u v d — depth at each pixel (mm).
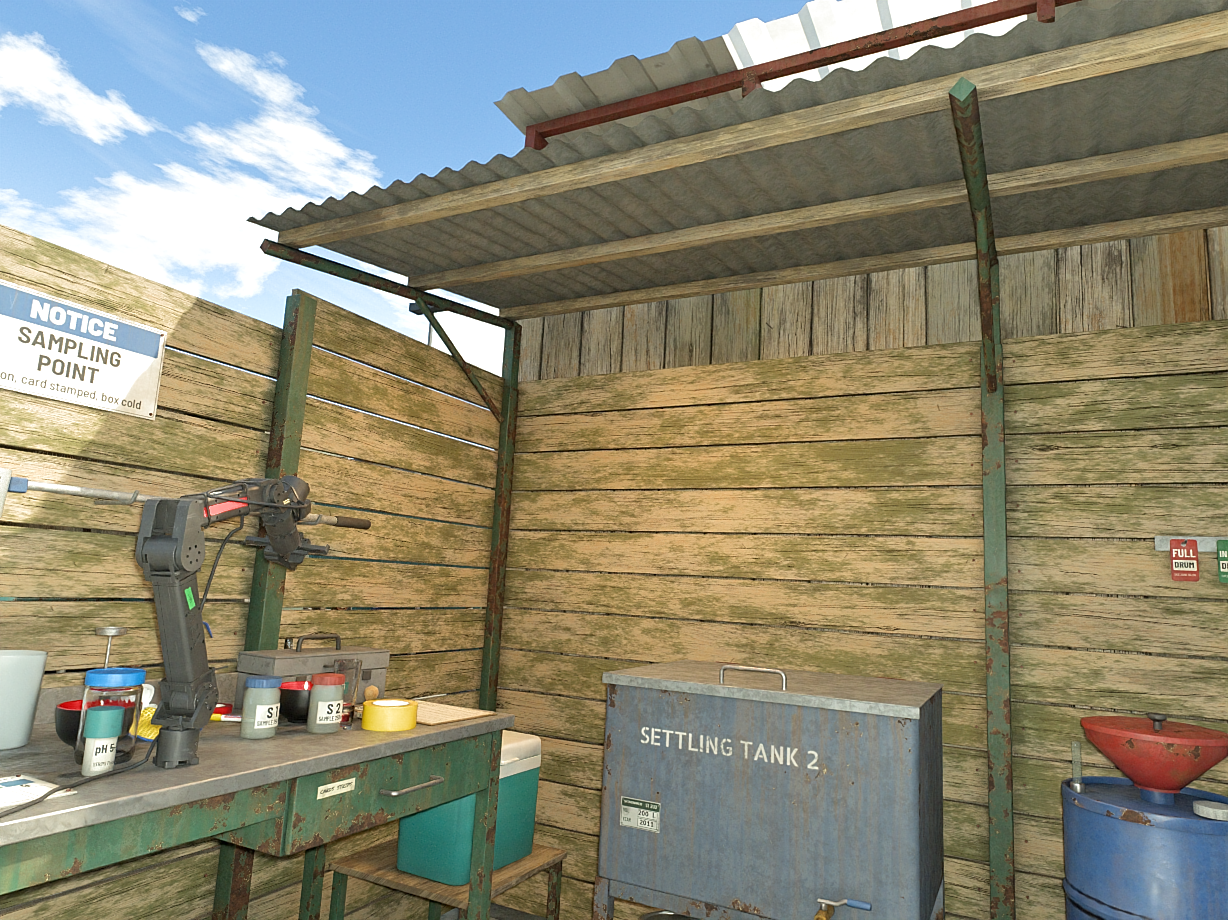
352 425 2423
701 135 1634
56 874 1064
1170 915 1512
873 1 2718
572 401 3043
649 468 2846
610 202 2030
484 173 1864
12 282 1614
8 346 1601
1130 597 2198
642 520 2825
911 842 1673
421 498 2693
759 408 2689
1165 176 1921
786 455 2620
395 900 2538
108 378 1774
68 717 1339
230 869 1963
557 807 2801
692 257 2493
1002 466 2257
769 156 1784
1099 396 2228
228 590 2034
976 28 2839
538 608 2969
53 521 1672
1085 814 1656
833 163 1814
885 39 2825
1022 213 2165
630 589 2805
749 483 2664
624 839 1966
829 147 1741
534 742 2377
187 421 1946
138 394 1834
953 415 2399
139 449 1839
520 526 3062
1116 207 2124
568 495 2984
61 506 1687
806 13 2822
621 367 3093
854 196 2021
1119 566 2143
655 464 2838
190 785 1206
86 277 1743
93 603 1739
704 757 1906
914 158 1806
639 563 2803
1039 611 2213
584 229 2269
